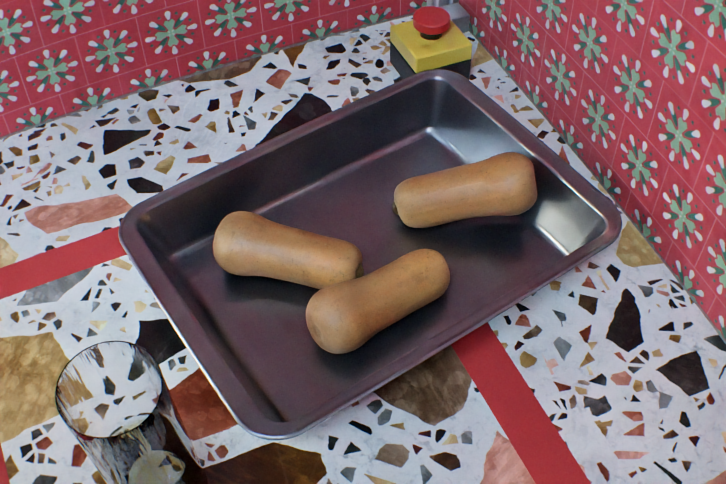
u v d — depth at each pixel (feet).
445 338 2.160
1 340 2.370
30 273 2.527
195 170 2.802
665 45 2.177
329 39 3.249
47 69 2.797
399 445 2.183
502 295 2.246
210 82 3.090
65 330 2.397
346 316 2.222
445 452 2.170
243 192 2.605
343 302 2.232
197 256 2.569
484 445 2.182
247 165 2.564
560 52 2.708
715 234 2.260
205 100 3.026
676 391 2.276
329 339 2.240
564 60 2.703
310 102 3.013
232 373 2.093
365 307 2.253
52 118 2.963
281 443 2.184
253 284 2.503
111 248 2.590
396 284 2.310
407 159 2.828
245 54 3.150
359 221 2.657
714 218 2.241
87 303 2.459
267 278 2.517
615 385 2.292
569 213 2.522
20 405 2.234
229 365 2.124
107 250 2.585
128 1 2.749
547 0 2.661
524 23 2.858
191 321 2.187
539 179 2.584
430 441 2.190
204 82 3.091
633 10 2.252
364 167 2.804
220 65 3.138
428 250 2.396
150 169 2.807
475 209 2.518
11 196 2.736
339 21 3.223
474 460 2.155
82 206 2.704
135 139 2.901
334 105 3.002
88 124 2.956
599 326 2.415
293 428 1.999
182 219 2.523
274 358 2.344
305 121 2.950
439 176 2.533
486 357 2.351
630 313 2.443
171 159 2.836
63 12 2.659
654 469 2.129
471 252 2.581
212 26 2.987
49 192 2.745
